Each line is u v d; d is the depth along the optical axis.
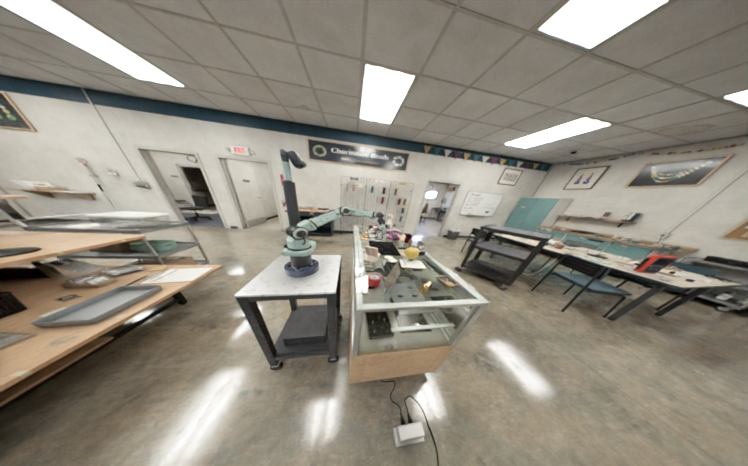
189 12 1.143
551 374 1.033
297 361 0.979
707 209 2.263
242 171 3.575
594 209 3.319
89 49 1.578
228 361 0.946
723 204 2.167
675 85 1.399
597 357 1.185
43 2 1.166
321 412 0.762
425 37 1.174
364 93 1.891
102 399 0.742
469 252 2.238
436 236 4.783
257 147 2.984
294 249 0.675
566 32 1.067
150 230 1.313
